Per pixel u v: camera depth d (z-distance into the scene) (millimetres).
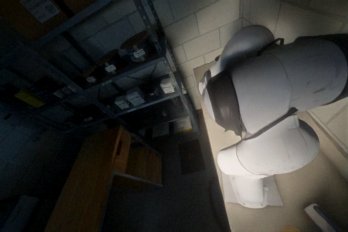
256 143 209
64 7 773
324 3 478
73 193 987
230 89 174
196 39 1291
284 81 154
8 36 1162
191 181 1645
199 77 1396
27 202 1402
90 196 913
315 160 642
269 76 159
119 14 1089
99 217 818
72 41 1216
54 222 897
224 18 1163
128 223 1629
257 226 583
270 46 210
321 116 623
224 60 260
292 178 635
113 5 1040
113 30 1180
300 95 156
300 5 578
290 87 154
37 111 1345
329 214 528
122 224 1648
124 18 1115
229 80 177
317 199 564
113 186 1481
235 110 178
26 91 1245
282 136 184
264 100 165
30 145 1850
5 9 717
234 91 172
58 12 754
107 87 1693
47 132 1915
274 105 166
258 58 179
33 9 730
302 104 164
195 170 1701
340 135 554
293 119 182
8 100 1467
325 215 476
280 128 187
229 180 713
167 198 1631
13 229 1271
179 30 1216
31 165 1769
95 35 1202
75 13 781
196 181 1623
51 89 1324
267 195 619
